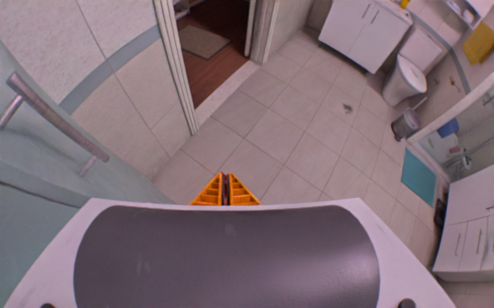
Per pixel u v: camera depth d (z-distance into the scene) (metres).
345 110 1.532
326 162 1.324
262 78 1.598
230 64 1.645
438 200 1.211
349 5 1.241
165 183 1.196
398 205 1.211
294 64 1.708
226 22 1.946
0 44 0.134
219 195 0.124
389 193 1.249
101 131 0.617
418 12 1.031
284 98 1.525
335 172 1.297
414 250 1.052
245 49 1.612
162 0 0.473
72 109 0.452
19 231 0.084
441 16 0.857
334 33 1.576
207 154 1.294
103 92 0.532
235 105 1.465
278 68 1.665
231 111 1.441
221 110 1.439
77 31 0.325
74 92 0.428
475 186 0.812
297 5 1.430
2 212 0.065
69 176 0.155
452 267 0.674
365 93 1.650
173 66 0.744
